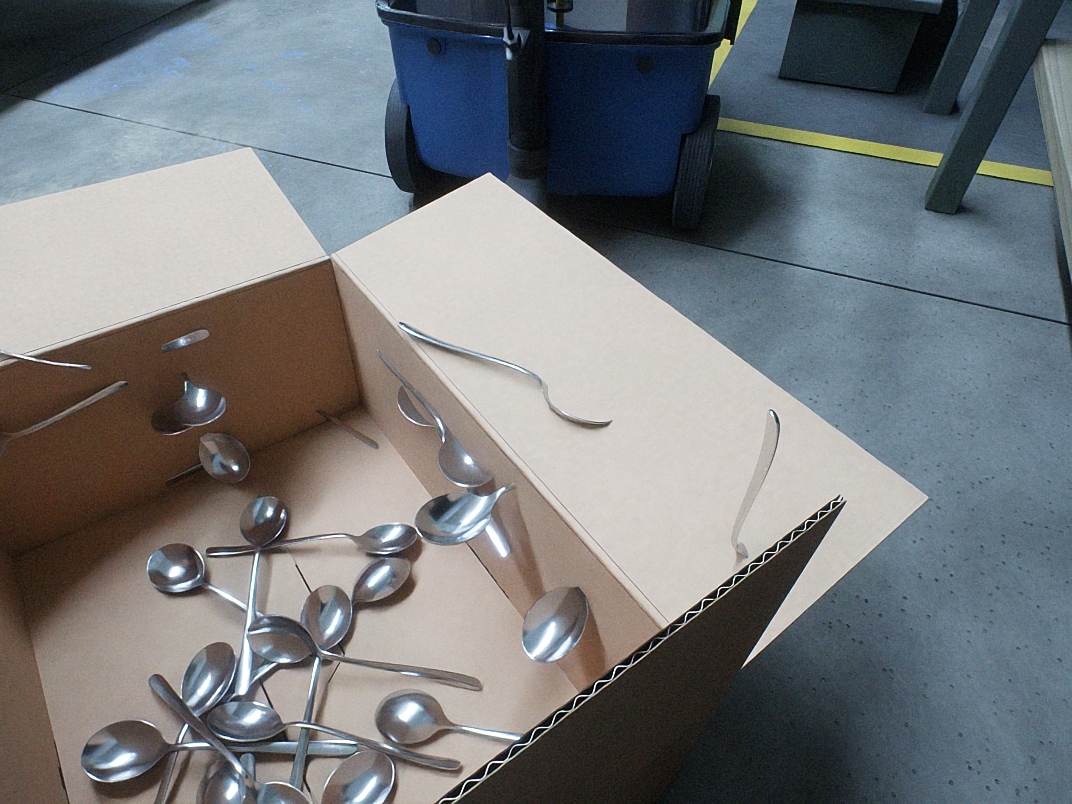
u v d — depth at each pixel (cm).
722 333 77.9
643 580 36.8
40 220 55.0
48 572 55.7
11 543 55.8
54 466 53.9
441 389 48.2
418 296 52.9
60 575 55.5
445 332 50.1
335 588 54.2
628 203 96.6
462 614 54.6
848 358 74.9
